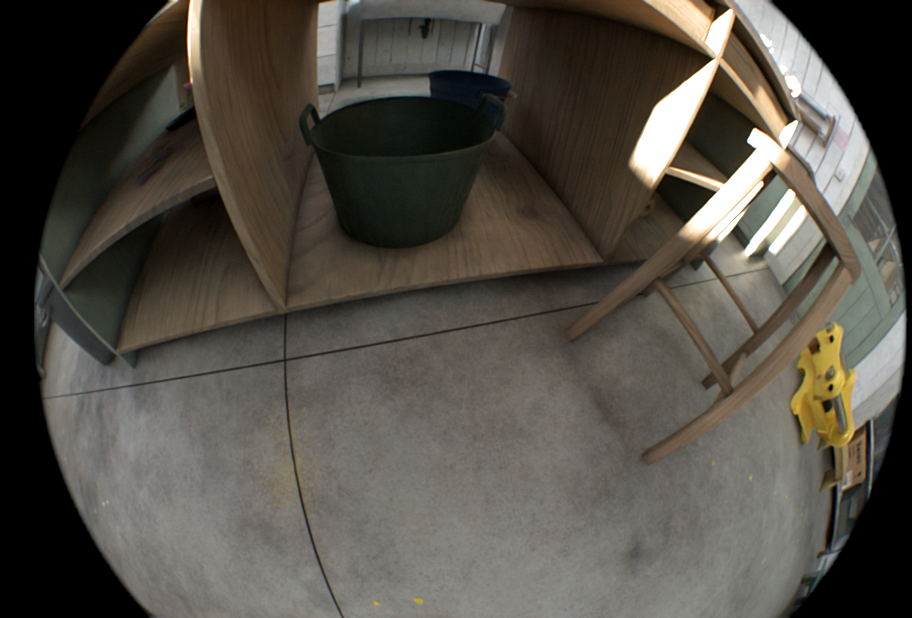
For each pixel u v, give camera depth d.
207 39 0.080
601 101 0.528
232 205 0.280
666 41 0.269
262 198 0.383
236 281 0.502
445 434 0.531
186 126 0.372
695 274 0.962
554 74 0.638
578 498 0.489
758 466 0.536
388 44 1.645
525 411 0.578
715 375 0.372
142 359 0.423
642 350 0.706
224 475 0.379
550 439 0.552
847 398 0.351
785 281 1.241
